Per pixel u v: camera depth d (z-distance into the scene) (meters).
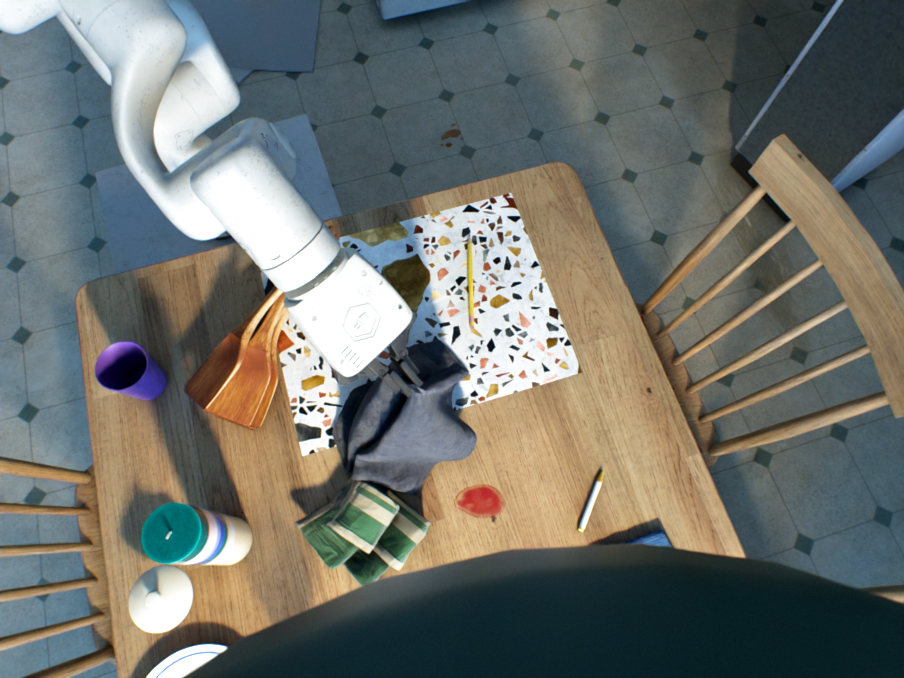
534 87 2.096
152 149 0.635
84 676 1.478
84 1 0.580
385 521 0.853
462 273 1.025
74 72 2.083
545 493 0.908
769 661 0.095
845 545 1.610
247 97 2.061
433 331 0.990
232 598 0.852
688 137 2.038
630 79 2.115
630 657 0.095
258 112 2.041
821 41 1.507
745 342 1.797
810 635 0.100
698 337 1.799
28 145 1.982
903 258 1.899
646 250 1.893
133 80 0.594
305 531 0.851
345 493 0.884
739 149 1.910
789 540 1.612
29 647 1.496
